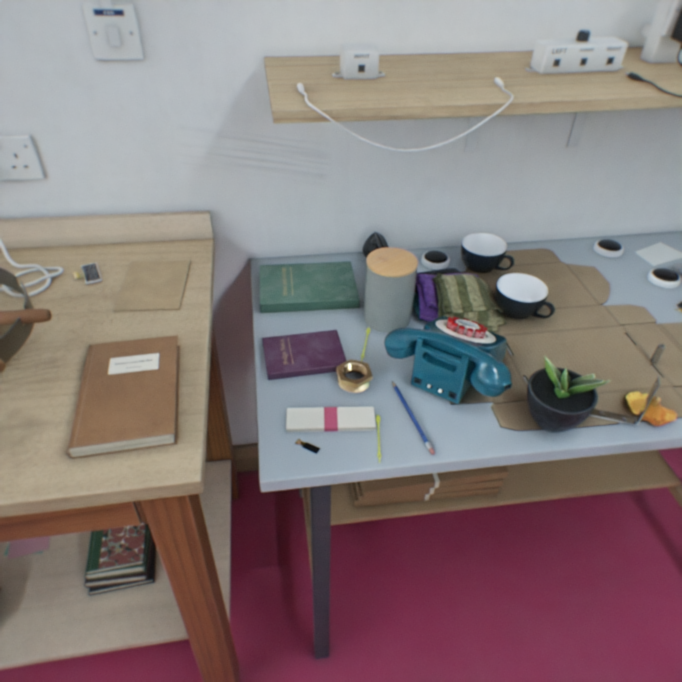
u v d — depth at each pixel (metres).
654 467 1.661
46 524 0.845
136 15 1.017
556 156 1.311
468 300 1.181
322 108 0.872
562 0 1.104
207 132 1.161
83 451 0.801
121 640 1.271
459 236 1.412
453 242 1.421
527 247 1.425
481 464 0.930
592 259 1.387
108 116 1.116
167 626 1.294
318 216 1.319
